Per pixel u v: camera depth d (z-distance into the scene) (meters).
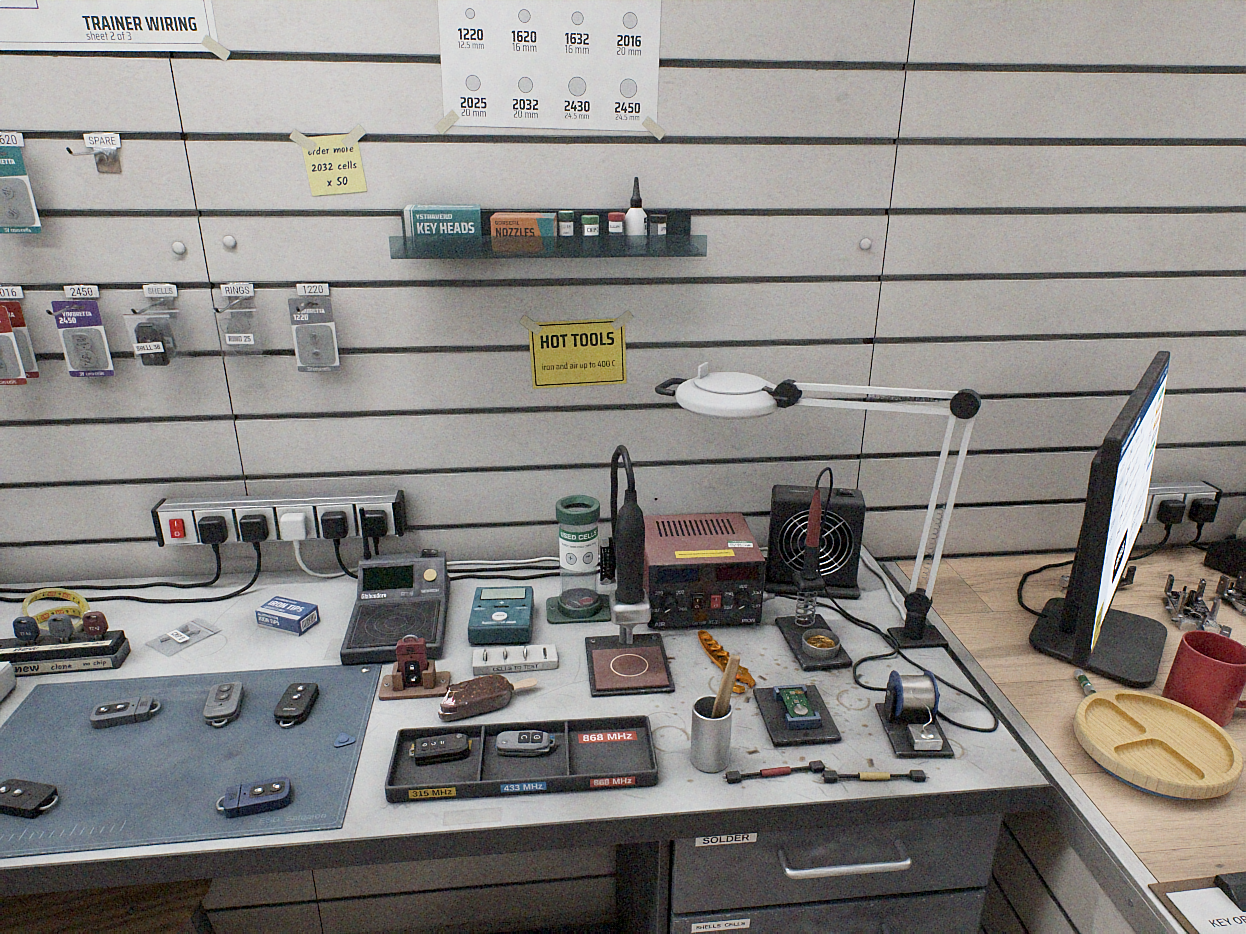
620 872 1.574
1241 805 1.012
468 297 1.295
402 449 1.373
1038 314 1.408
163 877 0.890
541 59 1.184
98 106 1.147
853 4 1.203
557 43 1.179
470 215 1.161
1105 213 1.359
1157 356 1.339
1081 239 1.368
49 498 1.339
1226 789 1.004
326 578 1.402
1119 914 0.994
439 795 0.948
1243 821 0.989
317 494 1.377
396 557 1.327
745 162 1.266
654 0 1.173
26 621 1.199
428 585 1.308
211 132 1.174
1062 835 1.098
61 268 1.217
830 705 1.111
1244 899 0.878
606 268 1.301
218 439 1.333
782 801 0.955
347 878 1.689
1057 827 1.048
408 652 1.108
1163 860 0.936
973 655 1.287
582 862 1.742
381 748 1.029
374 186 1.222
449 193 1.237
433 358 1.323
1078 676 1.225
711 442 1.428
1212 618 1.358
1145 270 1.400
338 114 1.183
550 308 1.315
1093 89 1.283
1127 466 1.093
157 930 1.053
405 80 1.176
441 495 1.409
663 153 1.249
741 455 1.443
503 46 1.173
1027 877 1.183
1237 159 1.348
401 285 1.287
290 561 1.423
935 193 1.315
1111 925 1.009
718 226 1.297
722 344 1.377
